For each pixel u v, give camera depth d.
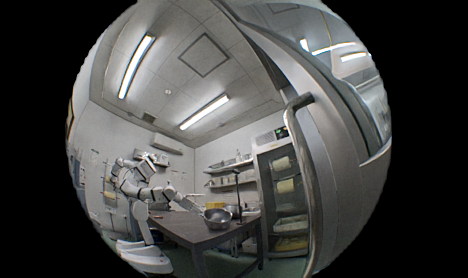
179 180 2.581
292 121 0.133
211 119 2.292
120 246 0.261
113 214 0.934
